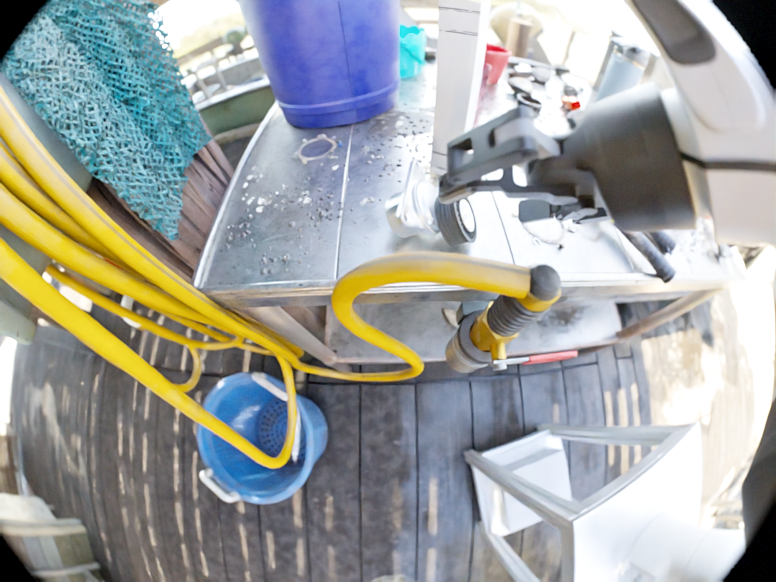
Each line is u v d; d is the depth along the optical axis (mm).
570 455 864
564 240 277
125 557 589
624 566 140
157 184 200
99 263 141
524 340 792
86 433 991
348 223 308
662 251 259
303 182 348
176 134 246
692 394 806
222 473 671
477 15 130
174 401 228
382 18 245
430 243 287
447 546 765
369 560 760
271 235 312
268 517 859
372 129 395
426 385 1079
